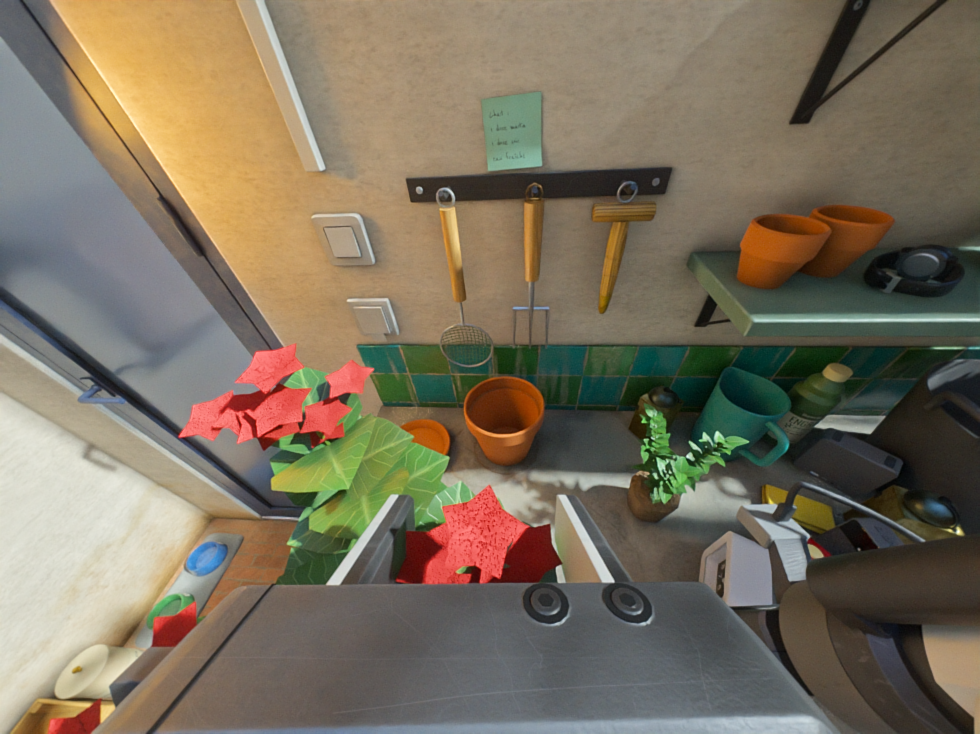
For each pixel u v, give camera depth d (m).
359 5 0.344
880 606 0.165
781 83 0.366
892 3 0.320
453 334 0.654
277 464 0.150
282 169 0.461
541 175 0.441
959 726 0.154
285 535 1.467
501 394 0.694
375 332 0.643
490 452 0.639
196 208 0.507
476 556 0.079
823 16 0.329
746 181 0.435
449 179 0.452
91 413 0.953
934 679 0.158
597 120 0.399
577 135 0.411
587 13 0.338
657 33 0.345
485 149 0.428
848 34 0.334
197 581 1.339
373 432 0.160
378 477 0.144
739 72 0.361
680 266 0.523
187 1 0.350
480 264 0.543
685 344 0.634
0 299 0.692
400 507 0.111
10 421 0.928
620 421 0.754
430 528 0.155
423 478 0.183
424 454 0.190
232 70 0.388
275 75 0.377
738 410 0.567
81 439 1.069
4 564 0.920
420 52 0.367
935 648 0.155
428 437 0.739
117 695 0.054
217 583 1.336
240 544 1.445
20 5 0.367
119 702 0.054
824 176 0.425
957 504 0.500
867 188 0.431
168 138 0.442
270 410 0.111
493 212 0.483
